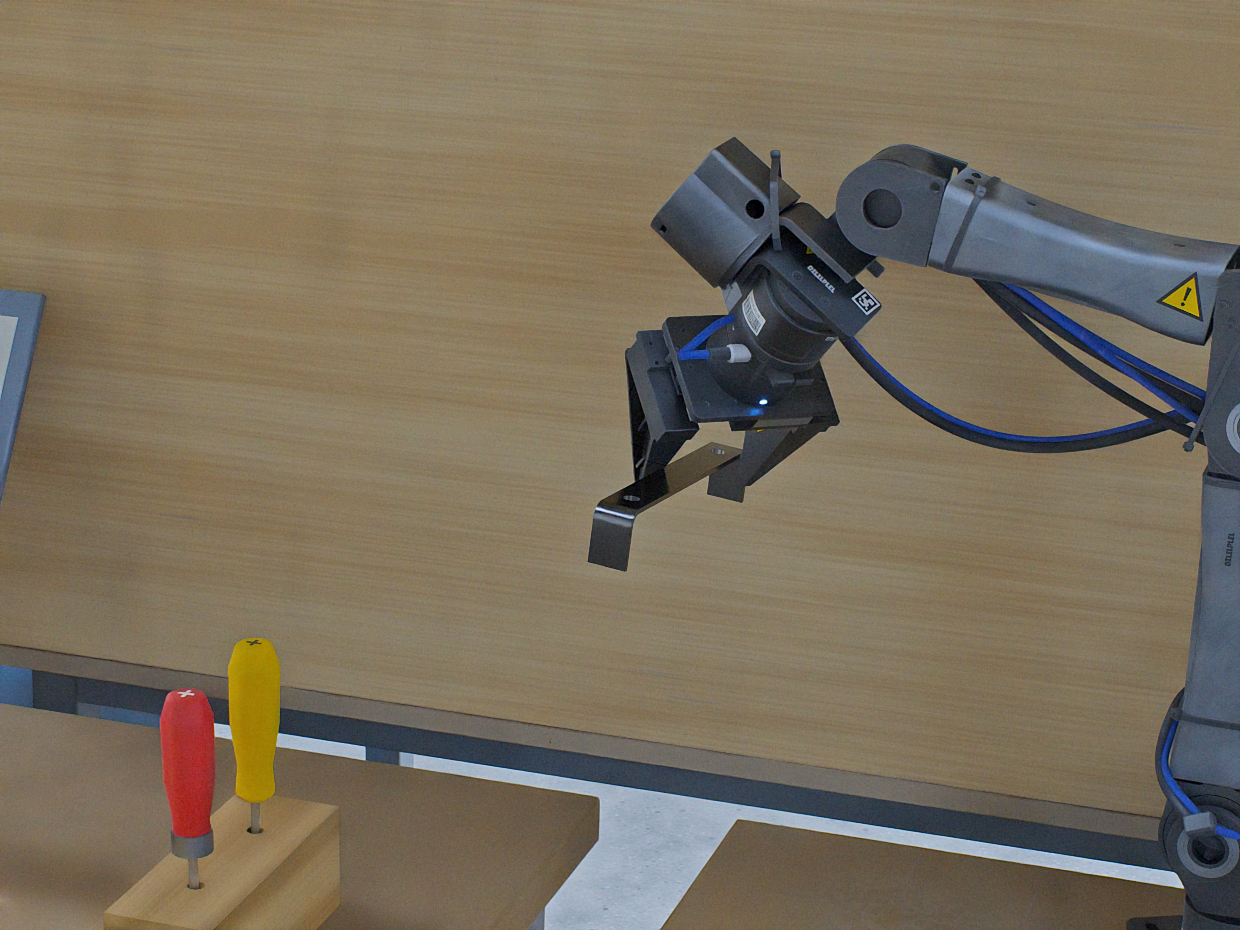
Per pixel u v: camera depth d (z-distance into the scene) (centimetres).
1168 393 178.3
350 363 213.9
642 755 215.6
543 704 217.0
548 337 208.4
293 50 208.2
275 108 209.9
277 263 213.4
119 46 212.3
